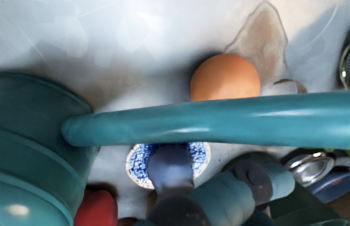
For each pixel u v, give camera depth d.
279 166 0.060
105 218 0.192
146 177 0.213
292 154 0.278
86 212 0.185
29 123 0.097
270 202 0.179
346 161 0.333
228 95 0.119
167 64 0.149
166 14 0.126
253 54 0.159
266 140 0.054
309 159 0.251
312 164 0.312
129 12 0.121
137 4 0.119
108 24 0.123
